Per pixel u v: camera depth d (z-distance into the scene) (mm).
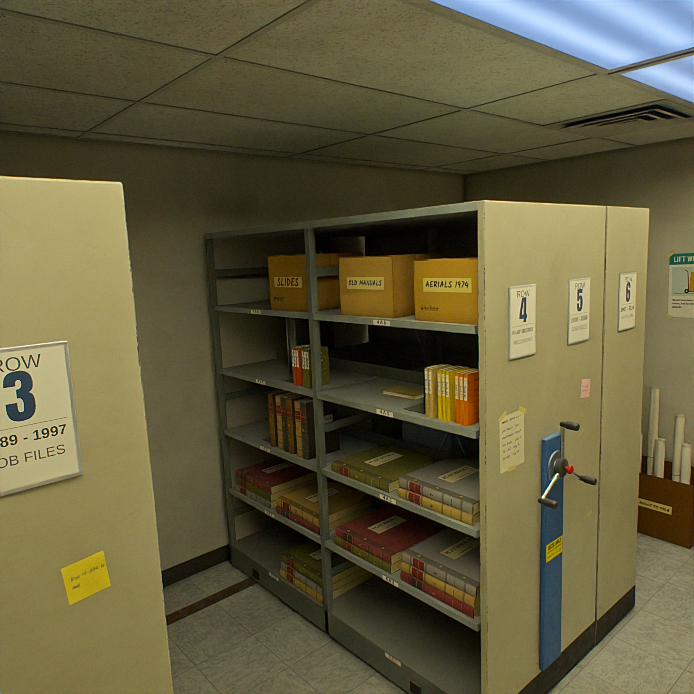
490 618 2021
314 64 1850
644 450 3910
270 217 3522
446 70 1969
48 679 1050
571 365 2247
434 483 2210
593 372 2376
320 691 2435
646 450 3900
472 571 2167
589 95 2384
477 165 4231
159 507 3210
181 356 3217
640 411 2733
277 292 2754
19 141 2606
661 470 3555
